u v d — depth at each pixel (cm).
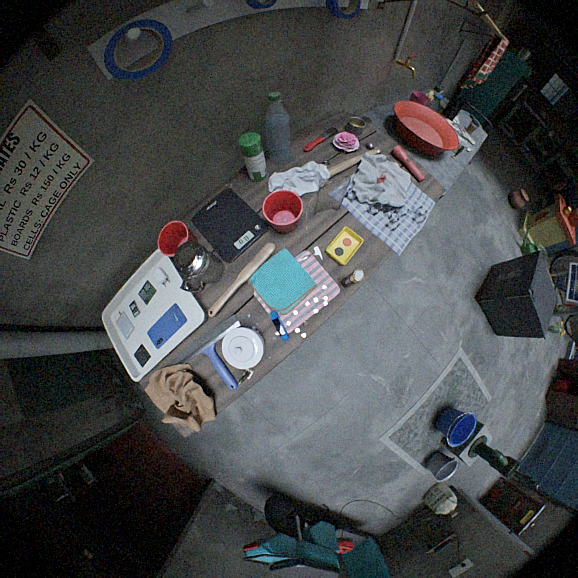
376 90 67.2
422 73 66.9
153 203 48.0
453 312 135.4
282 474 118.3
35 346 26.1
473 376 125.6
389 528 98.6
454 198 150.8
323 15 21.5
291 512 92.0
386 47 40.1
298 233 60.0
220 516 81.9
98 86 12.7
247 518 93.8
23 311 23.3
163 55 13.9
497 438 110.9
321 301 56.7
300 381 130.8
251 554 45.2
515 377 121.9
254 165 54.0
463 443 95.3
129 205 41.4
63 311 39.4
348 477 116.4
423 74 68.4
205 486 106.1
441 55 52.2
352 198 60.2
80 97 11.5
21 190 11.8
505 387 121.3
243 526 82.9
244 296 57.5
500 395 120.4
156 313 56.7
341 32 29.1
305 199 61.7
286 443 123.3
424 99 74.6
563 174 117.5
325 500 112.1
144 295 57.3
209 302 57.3
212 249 59.7
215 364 52.4
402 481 112.5
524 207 151.9
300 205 52.0
